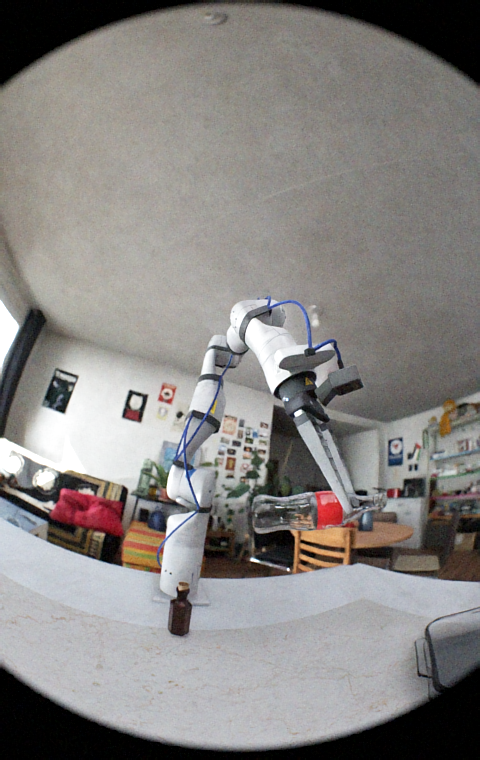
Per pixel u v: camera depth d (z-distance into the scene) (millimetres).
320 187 924
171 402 3106
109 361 2973
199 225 1269
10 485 1277
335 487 230
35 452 2141
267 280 1647
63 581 244
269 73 355
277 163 841
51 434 2323
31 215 1018
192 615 289
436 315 1526
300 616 307
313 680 97
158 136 702
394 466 3900
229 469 3047
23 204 895
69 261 1544
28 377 2405
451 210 722
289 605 362
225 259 1515
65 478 1839
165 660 134
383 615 241
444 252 999
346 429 4715
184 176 950
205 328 2335
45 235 1238
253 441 3320
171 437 2937
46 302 2101
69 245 1379
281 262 1472
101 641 128
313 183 911
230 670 133
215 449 3087
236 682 104
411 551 2119
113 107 466
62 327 2619
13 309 1786
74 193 955
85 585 271
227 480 2981
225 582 485
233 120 632
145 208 1146
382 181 774
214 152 811
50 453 2233
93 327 2551
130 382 2990
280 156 800
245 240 1347
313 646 189
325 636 216
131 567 1140
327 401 314
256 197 1054
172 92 455
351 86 326
